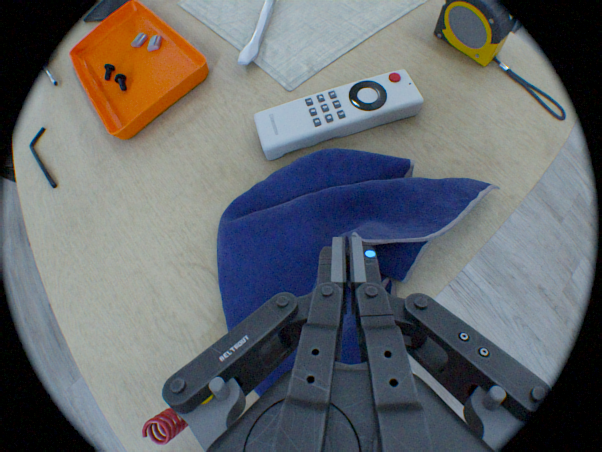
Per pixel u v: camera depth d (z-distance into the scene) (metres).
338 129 0.224
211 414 0.079
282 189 0.218
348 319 0.177
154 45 0.297
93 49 0.328
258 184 0.224
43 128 0.295
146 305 0.219
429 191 0.197
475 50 0.237
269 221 0.200
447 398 0.780
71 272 0.237
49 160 0.282
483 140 0.224
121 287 0.226
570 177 0.915
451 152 0.224
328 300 0.105
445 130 0.230
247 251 0.201
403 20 0.274
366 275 0.121
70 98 0.308
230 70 0.279
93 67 0.314
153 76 0.289
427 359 0.097
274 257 0.199
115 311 0.221
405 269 0.194
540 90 0.229
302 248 0.200
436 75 0.248
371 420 0.067
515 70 0.241
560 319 0.787
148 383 0.201
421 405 0.063
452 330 0.086
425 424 0.057
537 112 0.225
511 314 0.821
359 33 0.272
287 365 0.190
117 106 0.284
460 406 0.767
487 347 0.078
